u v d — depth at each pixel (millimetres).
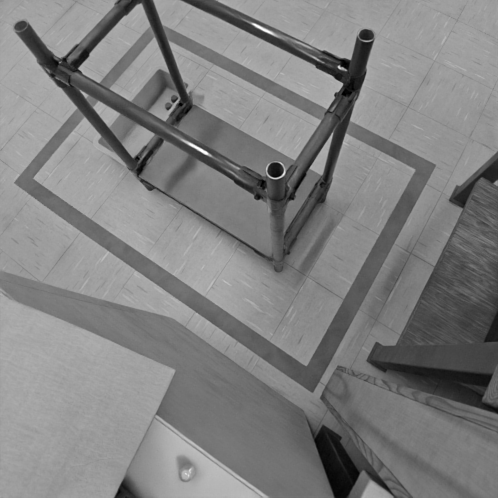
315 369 1136
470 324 950
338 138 895
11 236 1316
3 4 1681
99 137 1312
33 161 1407
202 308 1208
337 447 900
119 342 514
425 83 1439
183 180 1192
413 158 1341
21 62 1563
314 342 1161
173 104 1454
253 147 1218
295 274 1229
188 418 399
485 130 1365
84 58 802
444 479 300
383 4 1572
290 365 1143
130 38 1573
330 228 1273
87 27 1605
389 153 1352
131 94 1482
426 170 1325
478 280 985
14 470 309
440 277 992
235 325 1187
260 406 731
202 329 1188
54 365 352
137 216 1318
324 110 1420
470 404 1082
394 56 1485
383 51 1495
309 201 1127
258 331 1179
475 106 1398
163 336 780
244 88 1468
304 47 720
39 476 302
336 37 1527
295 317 1187
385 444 453
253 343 1167
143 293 1232
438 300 974
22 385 339
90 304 619
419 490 324
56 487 293
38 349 355
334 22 1552
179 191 1181
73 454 308
